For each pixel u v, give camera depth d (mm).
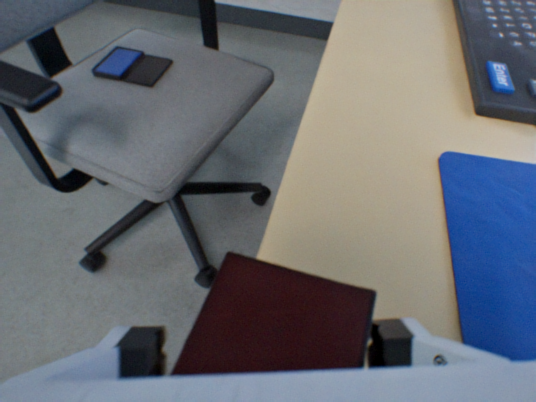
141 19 1973
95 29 1877
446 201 332
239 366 104
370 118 404
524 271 291
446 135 395
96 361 95
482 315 266
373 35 521
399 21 554
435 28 549
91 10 1996
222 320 111
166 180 701
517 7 574
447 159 366
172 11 2024
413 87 447
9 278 1023
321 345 108
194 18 2019
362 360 106
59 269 1051
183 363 104
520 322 264
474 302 272
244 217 1212
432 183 350
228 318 112
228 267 122
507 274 289
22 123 608
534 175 361
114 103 806
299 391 67
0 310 967
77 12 875
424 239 309
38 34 872
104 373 97
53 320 961
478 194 340
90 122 771
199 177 1305
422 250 302
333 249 296
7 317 957
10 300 985
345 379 71
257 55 1828
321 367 104
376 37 518
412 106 423
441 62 489
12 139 633
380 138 385
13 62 1652
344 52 487
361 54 487
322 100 418
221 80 886
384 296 274
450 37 534
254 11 1932
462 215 323
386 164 361
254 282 119
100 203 1205
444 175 352
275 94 1639
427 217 324
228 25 1996
